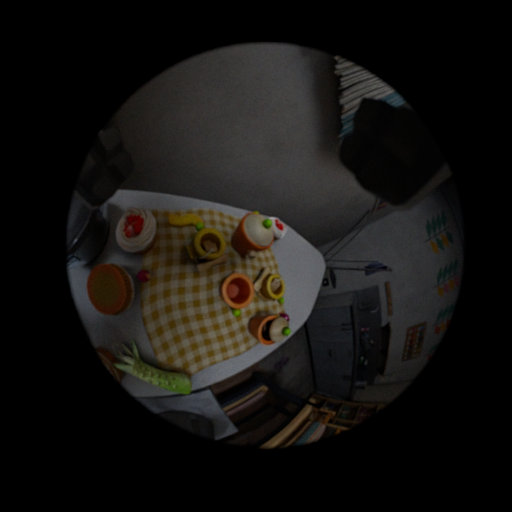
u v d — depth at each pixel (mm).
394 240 892
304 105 105
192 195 296
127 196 84
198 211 191
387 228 981
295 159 263
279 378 781
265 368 783
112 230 60
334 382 697
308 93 75
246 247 182
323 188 411
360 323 1123
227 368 107
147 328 65
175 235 146
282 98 93
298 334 1327
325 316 1197
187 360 79
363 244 1296
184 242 155
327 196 474
